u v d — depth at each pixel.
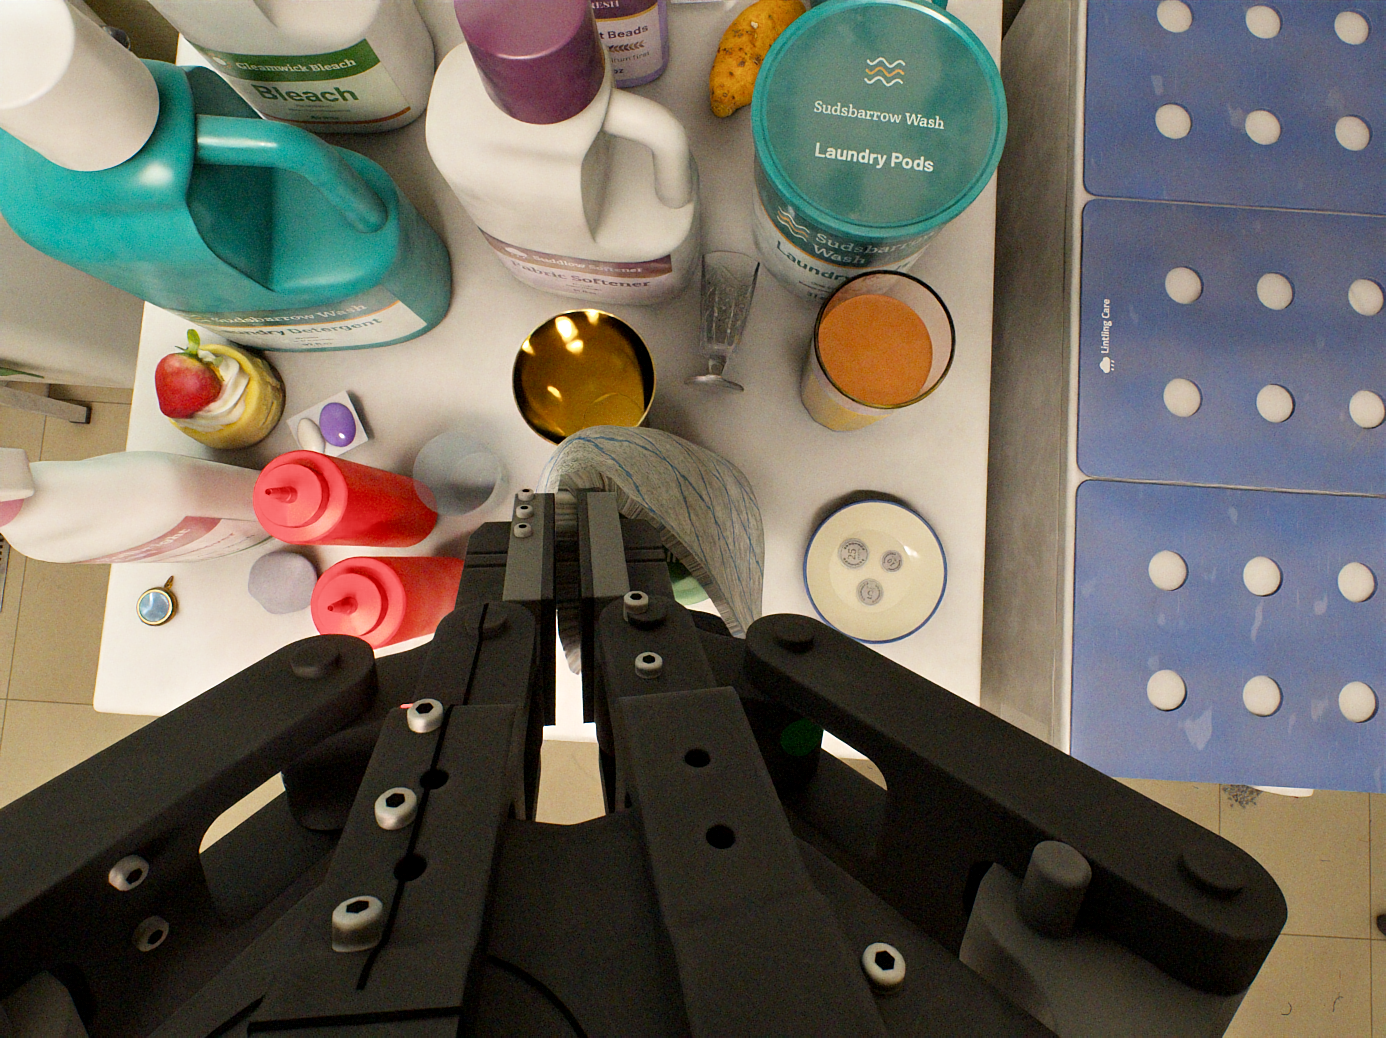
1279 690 0.608
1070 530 0.619
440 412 0.619
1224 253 0.635
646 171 0.515
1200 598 0.610
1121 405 0.623
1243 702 0.604
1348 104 0.648
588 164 0.443
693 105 0.644
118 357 0.966
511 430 0.619
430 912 0.056
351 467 0.478
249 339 0.578
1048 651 0.640
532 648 0.094
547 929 0.062
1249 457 0.621
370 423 0.618
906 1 0.484
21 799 0.069
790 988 0.051
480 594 0.112
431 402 0.620
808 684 0.091
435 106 0.442
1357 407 0.629
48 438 1.601
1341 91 0.648
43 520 0.418
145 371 0.619
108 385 1.045
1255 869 0.071
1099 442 0.620
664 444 0.284
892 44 0.482
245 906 0.082
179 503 0.471
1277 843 1.564
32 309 0.830
